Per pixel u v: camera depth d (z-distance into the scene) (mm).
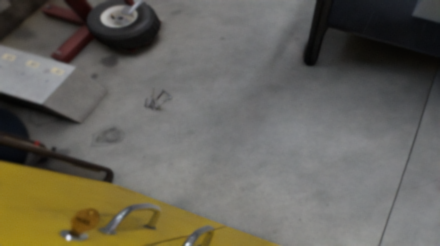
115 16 1115
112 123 1040
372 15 977
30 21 1239
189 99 1088
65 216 302
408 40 933
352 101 1099
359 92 1117
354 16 974
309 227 902
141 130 1031
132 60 1161
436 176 980
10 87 876
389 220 916
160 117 1054
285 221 909
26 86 878
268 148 1011
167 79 1125
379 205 935
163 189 943
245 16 1274
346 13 979
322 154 1006
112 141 1011
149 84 1113
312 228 901
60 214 303
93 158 983
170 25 1244
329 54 1193
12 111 1053
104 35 1041
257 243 684
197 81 1123
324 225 906
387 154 1011
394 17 976
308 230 899
